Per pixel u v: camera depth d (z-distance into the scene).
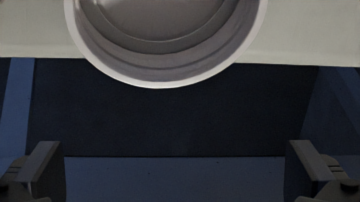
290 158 0.173
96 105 1.173
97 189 0.508
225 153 1.298
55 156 0.169
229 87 1.195
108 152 1.249
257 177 0.549
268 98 1.226
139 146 1.251
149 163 0.550
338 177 0.156
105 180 0.520
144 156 1.275
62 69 1.113
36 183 0.144
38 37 0.251
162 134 1.241
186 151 1.278
